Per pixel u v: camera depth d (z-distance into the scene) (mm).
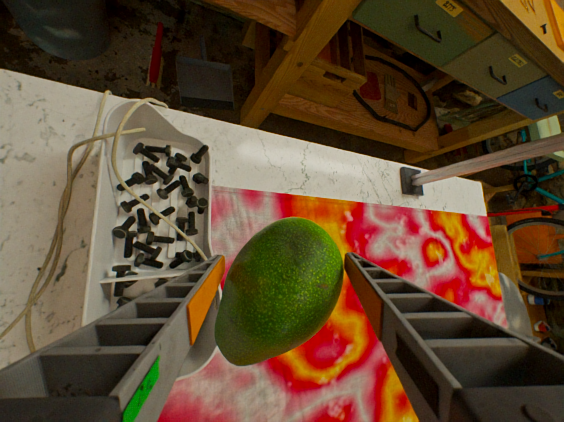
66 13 719
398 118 1400
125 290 250
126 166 272
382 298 85
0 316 211
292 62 781
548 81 876
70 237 243
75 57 886
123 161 271
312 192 397
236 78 1218
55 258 232
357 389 368
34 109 248
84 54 888
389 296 87
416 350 63
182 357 79
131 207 258
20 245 225
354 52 1037
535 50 705
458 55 755
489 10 580
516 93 943
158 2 1097
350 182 443
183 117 319
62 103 260
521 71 821
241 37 1279
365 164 471
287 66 798
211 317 244
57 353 61
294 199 377
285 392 315
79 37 814
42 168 242
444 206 576
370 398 376
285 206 367
